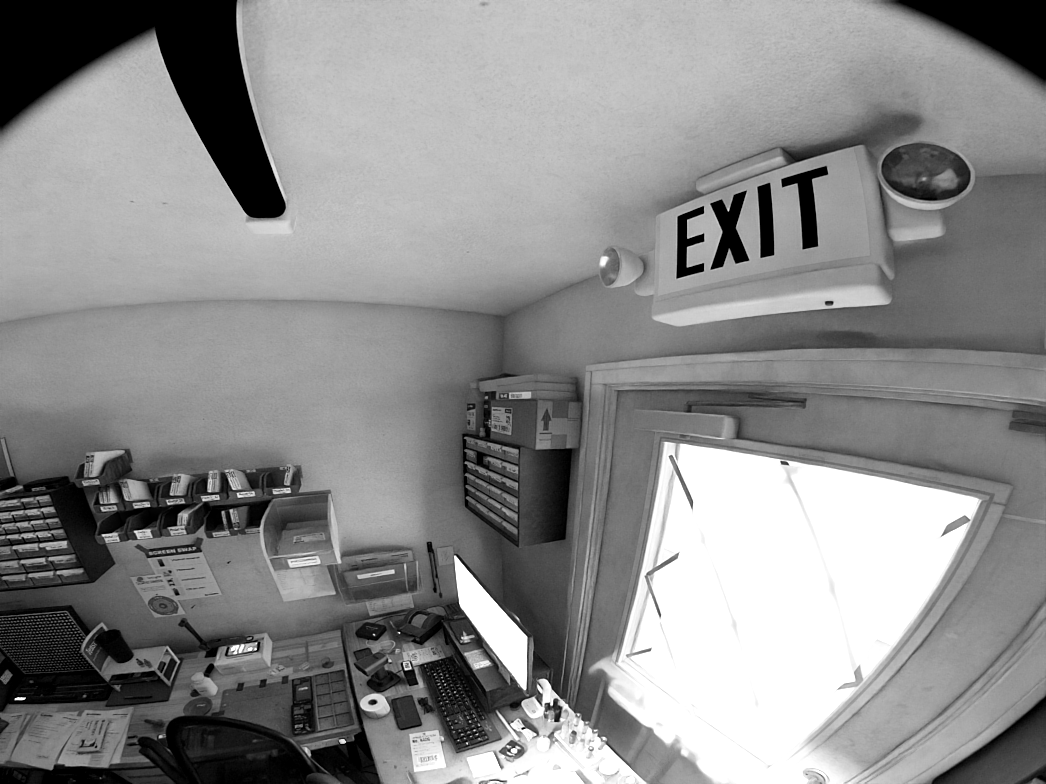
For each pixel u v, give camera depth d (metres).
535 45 0.115
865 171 0.194
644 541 0.873
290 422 1.040
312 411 1.066
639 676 0.991
